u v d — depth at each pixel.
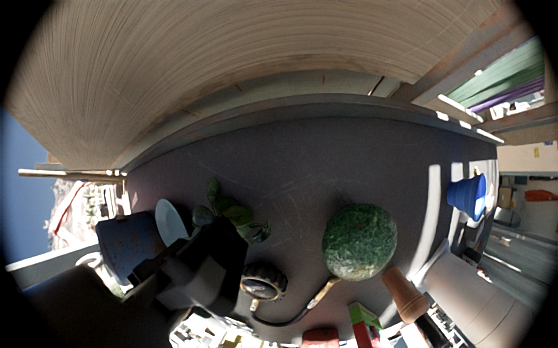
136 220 0.158
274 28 0.068
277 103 0.117
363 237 0.070
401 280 0.096
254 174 0.164
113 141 0.131
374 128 0.139
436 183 0.118
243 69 0.128
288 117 0.145
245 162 0.165
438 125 0.101
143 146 0.280
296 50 0.102
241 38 0.075
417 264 0.122
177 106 0.162
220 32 0.059
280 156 0.159
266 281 0.134
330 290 0.152
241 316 0.184
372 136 0.140
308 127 0.153
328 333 0.132
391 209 0.137
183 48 0.059
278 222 0.161
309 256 0.156
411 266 0.125
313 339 0.123
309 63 0.126
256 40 0.082
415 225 0.128
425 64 0.054
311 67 0.134
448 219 0.107
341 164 0.148
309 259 0.156
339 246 0.078
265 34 0.075
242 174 0.166
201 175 0.177
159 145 0.148
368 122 0.140
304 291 0.158
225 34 0.064
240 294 0.178
